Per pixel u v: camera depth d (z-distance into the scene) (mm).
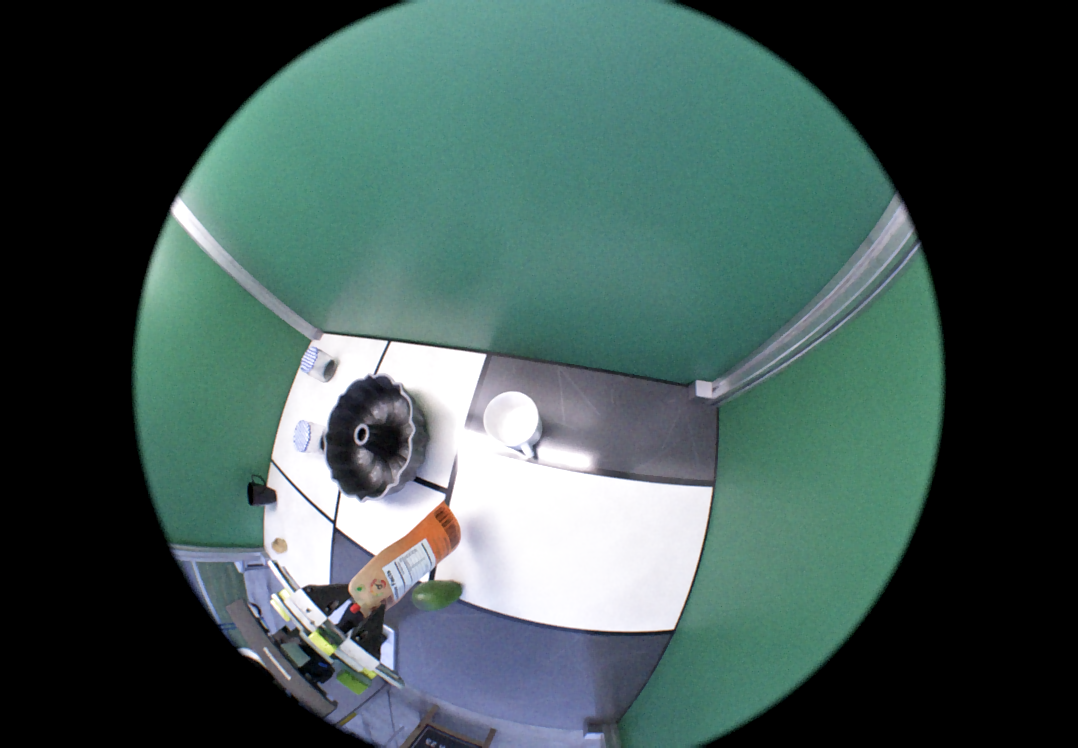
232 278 253
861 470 70
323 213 181
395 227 217
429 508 396
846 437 102
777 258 136
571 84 71
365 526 382
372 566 160
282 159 81
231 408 315
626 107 79
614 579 315
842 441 107
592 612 290
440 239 234
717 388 388
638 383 453
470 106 91
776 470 209
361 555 352
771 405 251
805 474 153
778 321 203
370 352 558
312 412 509
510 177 155
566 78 67
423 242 240
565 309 322
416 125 102
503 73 65
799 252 114
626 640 250
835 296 110
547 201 174
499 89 78
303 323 556
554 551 350
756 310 207
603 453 410
